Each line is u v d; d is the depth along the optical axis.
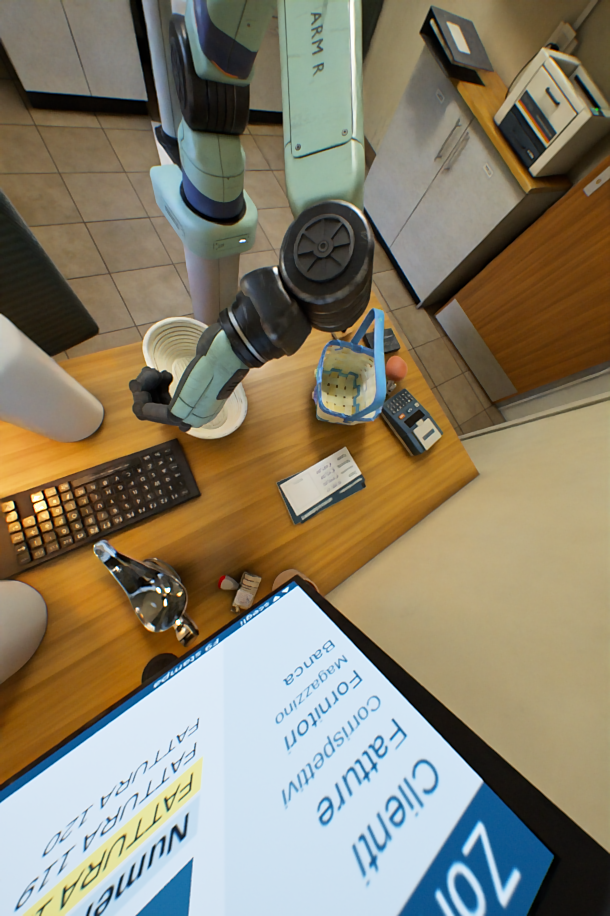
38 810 0.183
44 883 0.134
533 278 1.441
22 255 0.465
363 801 0.103
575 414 0.845
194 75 0.424
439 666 0.288
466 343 1.888
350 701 0.145
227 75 0.399
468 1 1.397
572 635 0.252
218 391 0.243
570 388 1.572
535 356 1.601
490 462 0.816
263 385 0.622
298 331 0.225
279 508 0.564
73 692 0.402
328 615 0.232
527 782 0.088
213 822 0.122
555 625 0.268
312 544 0.567
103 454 0.489
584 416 0.788
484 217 1.392
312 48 0.174
